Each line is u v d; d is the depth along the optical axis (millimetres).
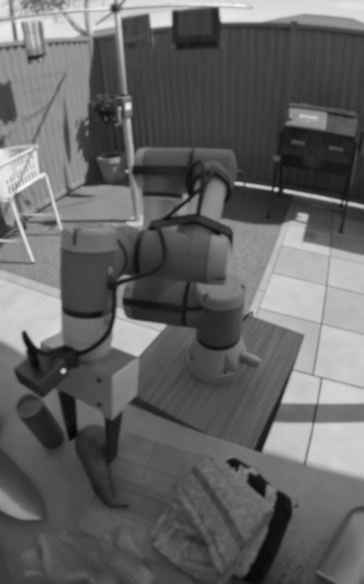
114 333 1853
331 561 322
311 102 2718
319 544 348
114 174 3687
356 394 1450
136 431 509
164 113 3418
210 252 378
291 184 3178
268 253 2460
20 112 2632
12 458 460
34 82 2650
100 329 355
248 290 2118
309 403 1439
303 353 1683
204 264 381
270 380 634
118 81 3343
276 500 375
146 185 538
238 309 546
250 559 323
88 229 316
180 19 2314
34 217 3176
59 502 409
